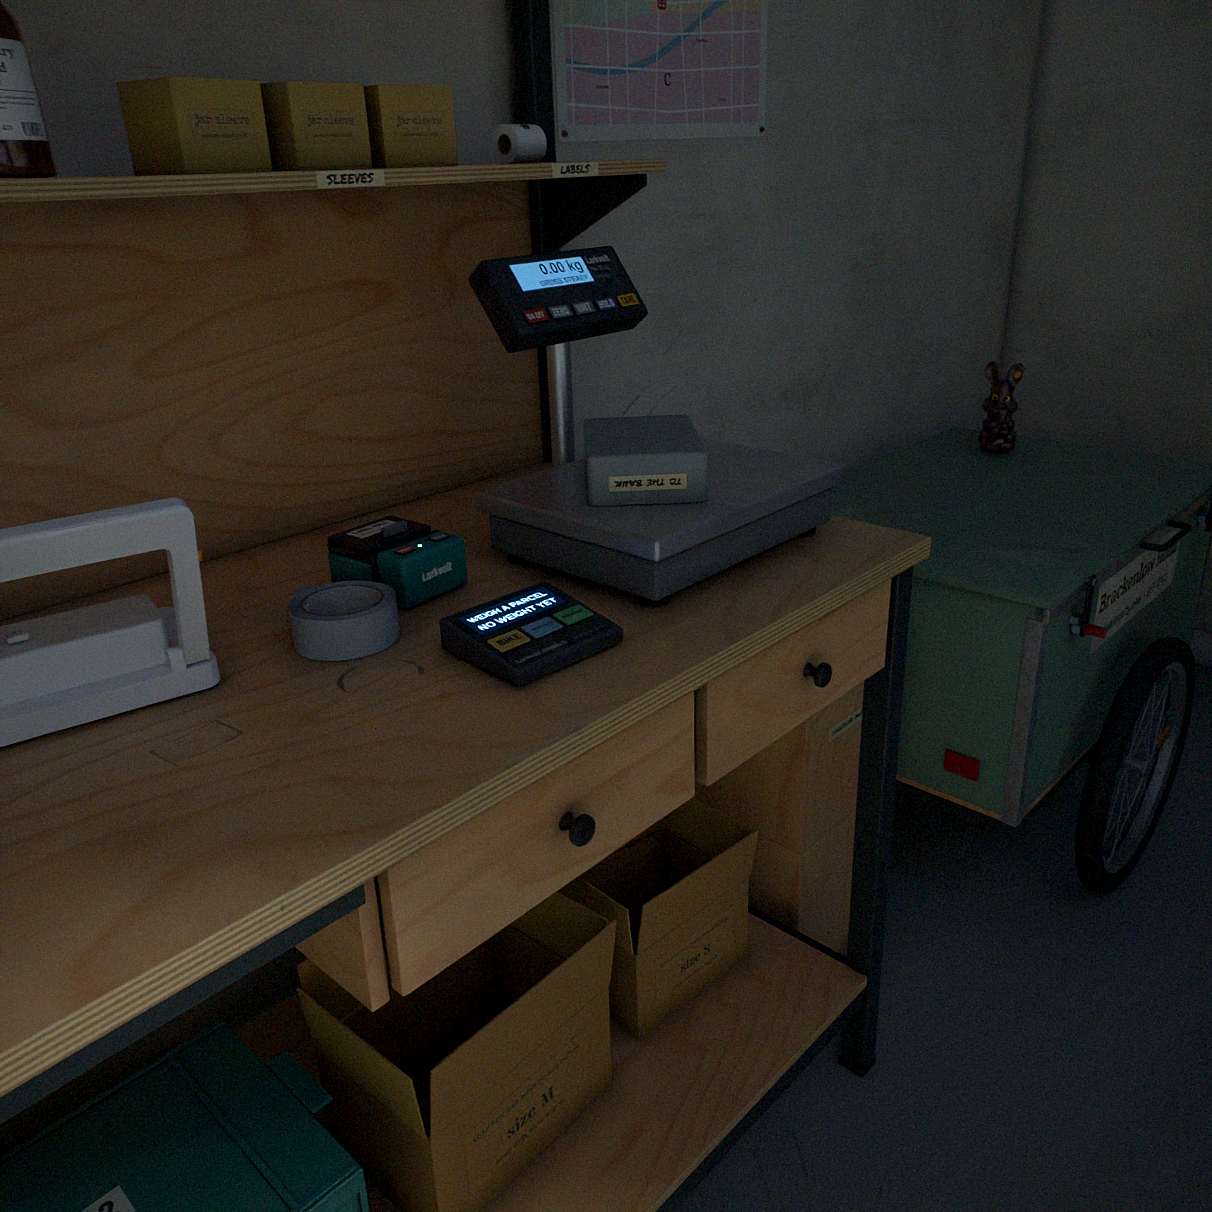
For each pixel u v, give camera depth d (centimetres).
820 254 228.2
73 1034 63.7
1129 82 267.4
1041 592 163.7
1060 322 295.0
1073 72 275.0
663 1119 138.2
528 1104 129.3
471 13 150.1
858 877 156.0
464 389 160.3
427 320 152.3
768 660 117.4
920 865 216.8
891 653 140.2
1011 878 212.3
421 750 89.9
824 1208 148.0
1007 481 218.2
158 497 129.5
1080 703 188.5
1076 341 293.6
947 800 186.3
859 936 159.4
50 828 81.3
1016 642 167.7
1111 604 187.7
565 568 123.4
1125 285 281.1
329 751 90.3
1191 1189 150.7
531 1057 127.6
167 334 125.6
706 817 164.1
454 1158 120.5
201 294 127.5
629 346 190.7
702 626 111.7
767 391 226.1
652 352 195.7
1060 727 183.3
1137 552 187.5
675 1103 140.5
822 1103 163.9
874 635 135.2
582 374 183.6
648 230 187.1
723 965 161.0
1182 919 200.1
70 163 117.3
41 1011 63.7
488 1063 119.7
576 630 106.4
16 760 91.0
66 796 85.4
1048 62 278.2
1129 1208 147.9
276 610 119.8
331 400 143.9
